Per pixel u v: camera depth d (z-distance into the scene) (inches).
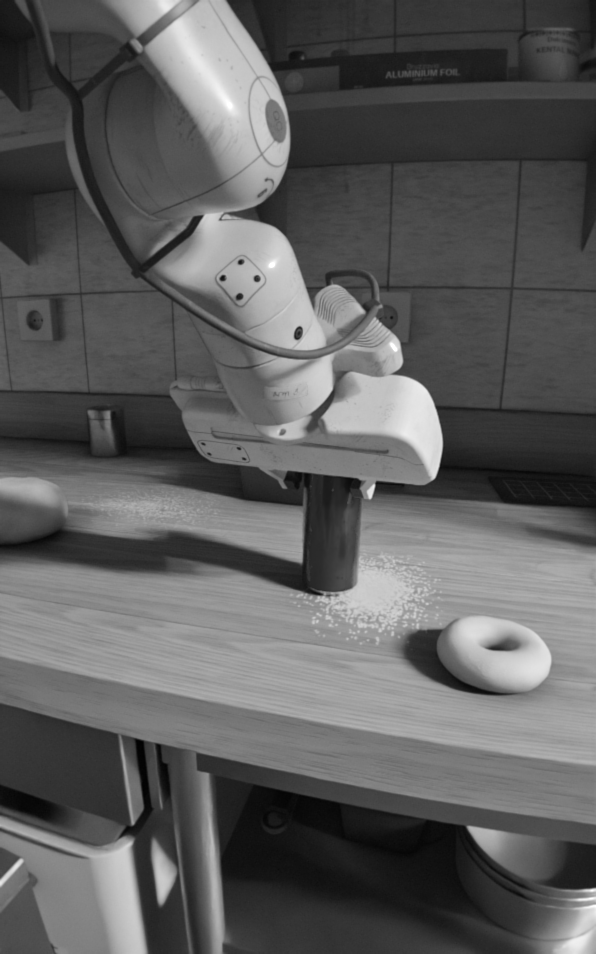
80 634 17.67
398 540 25.31
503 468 37.05
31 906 11.43
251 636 17.61
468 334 36.19
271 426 15.74
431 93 23.80
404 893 23.06
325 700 14.62
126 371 43.81
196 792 17.94
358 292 37.33
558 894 19.22
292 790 16.84
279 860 24.84
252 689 15.07
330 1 32.29
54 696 16.30
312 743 14.14
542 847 23.75
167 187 9.30
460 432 37.16
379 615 18.87
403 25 31.66
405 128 27.84
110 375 44.30
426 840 25.75
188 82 7.77
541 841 24.07
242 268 11.24
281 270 11.49
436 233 34.93
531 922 20.20
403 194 34.77
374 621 18.49
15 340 45.83
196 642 17.28
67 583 21.12
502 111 24.60
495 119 25.74
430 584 21.09
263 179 9.34
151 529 26.62
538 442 35.95
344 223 36.28
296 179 36.26
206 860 19.05
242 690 15.02
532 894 19.66
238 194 9.35
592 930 20.60
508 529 26.63
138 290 41.58
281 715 14.15
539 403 36.18
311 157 33.68
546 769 12.52
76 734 16.98
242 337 11.57
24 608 19.22
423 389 14.78
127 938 22.23
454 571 22.18
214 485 33.73
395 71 24.34
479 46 30.91
